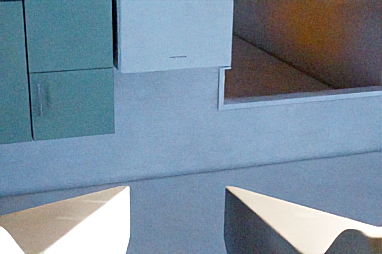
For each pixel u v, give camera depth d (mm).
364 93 4652
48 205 103
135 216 3842
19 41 3197
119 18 3293
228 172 4456
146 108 4176
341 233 62
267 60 7361
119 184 4249
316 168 4543
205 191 4172
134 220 3796
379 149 4869
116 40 3407
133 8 3276
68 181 4169
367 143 4817
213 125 4367
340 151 4763
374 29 5654
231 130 4422
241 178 4367
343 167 4567
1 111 3280
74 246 87
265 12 7667
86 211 99
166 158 4336
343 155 4773
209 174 4420
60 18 3224
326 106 4600
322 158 4713
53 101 3347
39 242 79
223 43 3491
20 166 4037
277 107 4477
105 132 3491
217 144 4423
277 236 86
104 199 110
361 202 4061
